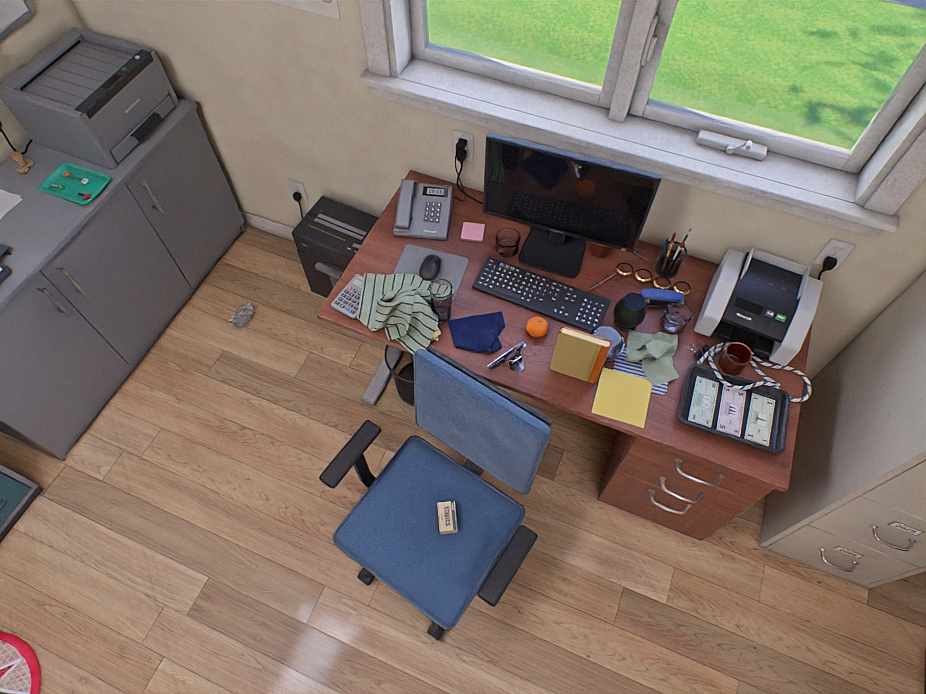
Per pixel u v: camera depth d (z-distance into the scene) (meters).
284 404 2.667
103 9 2.330
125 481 2.490
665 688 2.117
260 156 2.686
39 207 2.210
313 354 2.796
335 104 2.250
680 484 2.014
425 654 2.170
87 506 2.437
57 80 2.243
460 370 1.678
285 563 2.327
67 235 2.146
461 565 1.876
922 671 2.145
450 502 1.943
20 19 2.194
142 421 2.625
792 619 2.230
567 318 2.001
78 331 2.349
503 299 2.051
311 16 1.974
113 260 2.393
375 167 2.443
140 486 2.479
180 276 2.791
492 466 1.865
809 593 2.276
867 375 1.963
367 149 2.377
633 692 2.111
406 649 2.178
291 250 3.106
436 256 2.110
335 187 2.652
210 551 2.349
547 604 2.254
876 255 1.861
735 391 1.872
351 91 2.167
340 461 1.837
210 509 2.432
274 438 2.586
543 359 1.937
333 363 2.772
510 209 2.042
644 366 1.920
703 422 1.820
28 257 2.093
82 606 2.248
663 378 1.894
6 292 2.018
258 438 2.586
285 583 2.290
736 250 2.059
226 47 2.235
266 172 2.764
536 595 2.270
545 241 2.169
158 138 2.396
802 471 2.198
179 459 2.538
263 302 2.943
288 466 2.523
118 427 2.610
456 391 1.680
